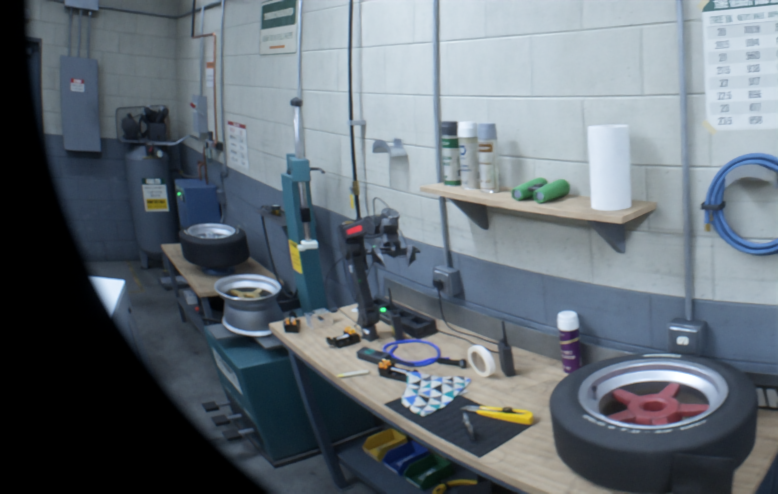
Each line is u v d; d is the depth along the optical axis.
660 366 1.279
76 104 2.761
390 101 2.152
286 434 1.490
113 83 3.284
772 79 1.452
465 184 1.733
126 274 2.681
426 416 1.138
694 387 1.202
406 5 2.157
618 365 1.267
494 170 1.711
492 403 1.276
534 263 1.735
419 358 1.510
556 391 1.125
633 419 1.064
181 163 3.835
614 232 1.542
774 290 1.367
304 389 1.451
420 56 2.083
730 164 1.425
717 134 1.504
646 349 1.511
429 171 2.005
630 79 1.646
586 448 0.910
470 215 1.772
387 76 2.175
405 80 2.115
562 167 1.722
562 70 1.760
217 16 3.354
